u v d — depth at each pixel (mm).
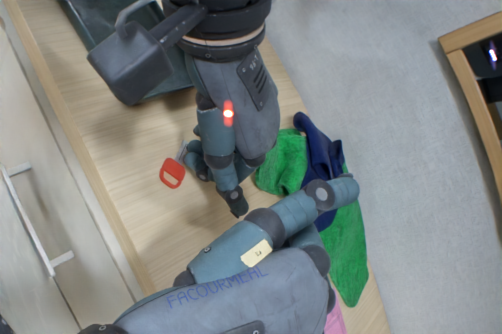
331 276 458
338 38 413
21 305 700
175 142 356
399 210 469
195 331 151
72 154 328
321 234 437
